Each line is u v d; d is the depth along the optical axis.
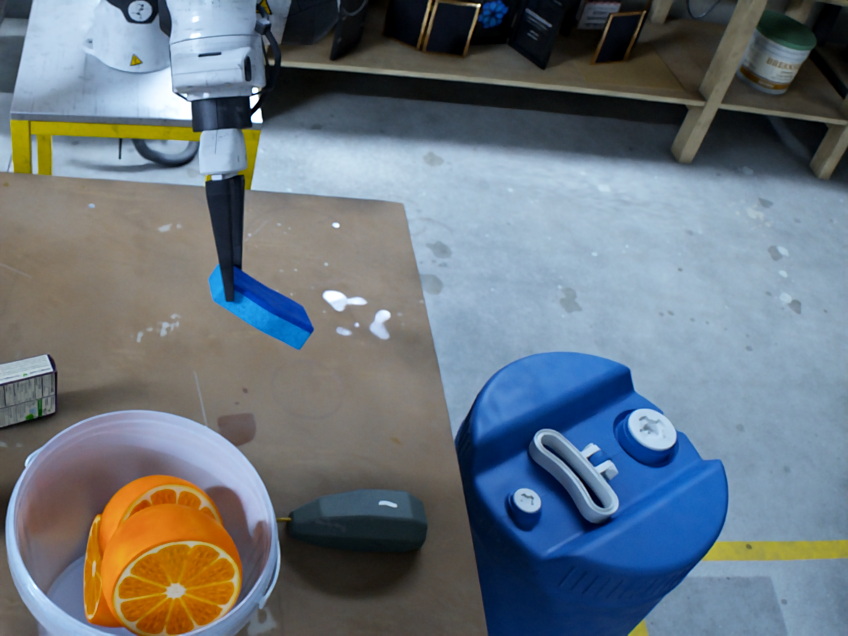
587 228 2.363
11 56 3.007
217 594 0.623
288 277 1.124
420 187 2.494
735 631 1.508
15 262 1.148
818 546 1.619
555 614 1.047
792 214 2.401
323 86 2.867
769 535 1.653
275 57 0.834
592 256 2.282
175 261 1.147
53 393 0.949
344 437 0.947
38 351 1.041
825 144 2.490
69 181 1.265
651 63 2.577
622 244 2.314
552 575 1.011
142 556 0.604
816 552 1.609
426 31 2.688
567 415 1.151
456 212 2.415
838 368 1.967
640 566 0.959
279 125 2.711
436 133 2.682
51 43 1.575
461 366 2.022
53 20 1.634
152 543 0.602
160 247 1.166
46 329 1.065
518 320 2.121
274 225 1.195
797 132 2.710
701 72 2.548
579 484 1.059
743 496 1.728
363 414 0.968
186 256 1.153
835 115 2.396
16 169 1.501
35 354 1.037
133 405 0.983
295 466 0.922
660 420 1.131
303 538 0.852
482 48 2.619
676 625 1.532
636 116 2.759
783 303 2.138
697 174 2.538
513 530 1.044
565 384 1.162
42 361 0.937
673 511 1.009
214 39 0.825
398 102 2.802
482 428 1.114
